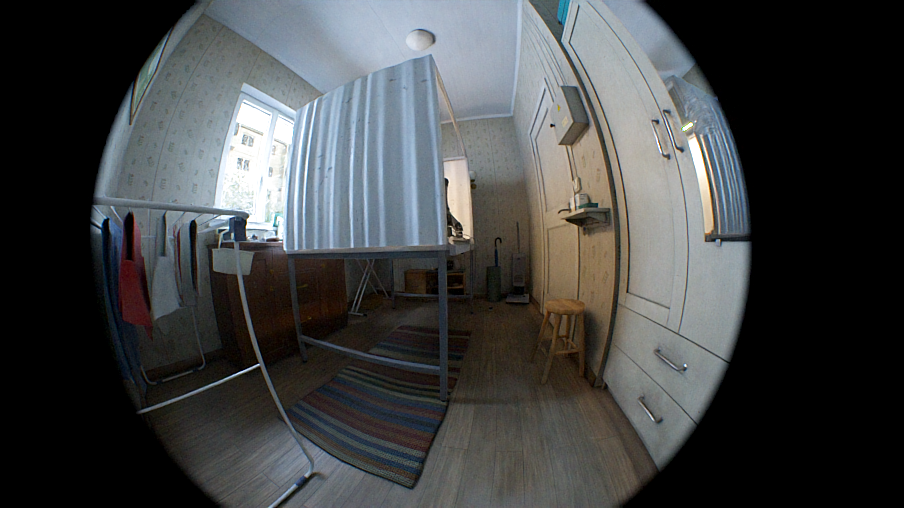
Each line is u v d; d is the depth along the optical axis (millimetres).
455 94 2353
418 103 852
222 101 905
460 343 1517
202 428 325
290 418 623
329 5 858
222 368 827
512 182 2768
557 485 262
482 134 2884
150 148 450
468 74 1939
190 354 710
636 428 303
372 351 1417
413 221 863
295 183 1132
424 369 879
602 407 529
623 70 358
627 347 530
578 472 275
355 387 964
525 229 2723
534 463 393
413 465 467
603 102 585
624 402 424
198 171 866
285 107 1588
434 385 997
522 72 1602
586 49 513
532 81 1409
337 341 1574
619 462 216
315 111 1082
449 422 705
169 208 217
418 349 1461
